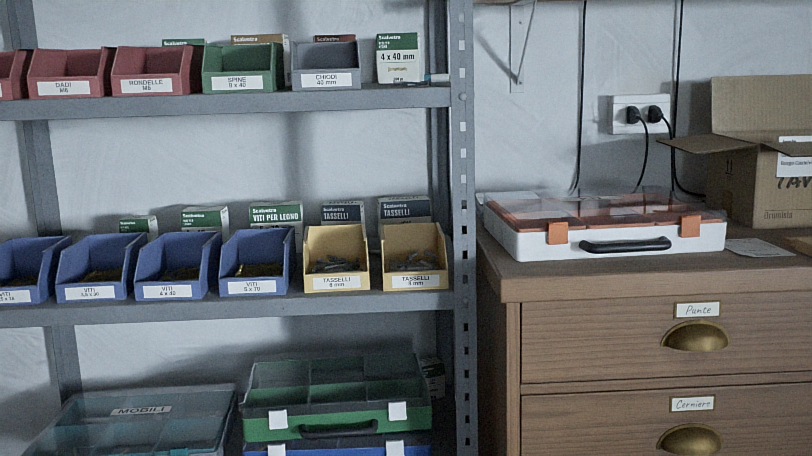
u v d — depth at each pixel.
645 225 1.159
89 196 1.584
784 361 1.135
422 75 1.565
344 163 1.595
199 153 1.577
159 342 1.659
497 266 1.129
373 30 1.541
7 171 1.564
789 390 1.145
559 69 1.575
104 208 1.591
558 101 1.590
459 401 1.255
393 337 1.682
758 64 1.593
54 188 1.563
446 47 1.528
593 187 1.631
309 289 1.231
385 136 1.588
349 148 1.589
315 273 1.227
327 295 1.215
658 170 1.632
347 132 1.582
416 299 1.217
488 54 1.562
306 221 1.618
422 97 1.149
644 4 1.556
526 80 1.577
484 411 1.381
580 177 1.625
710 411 1.146
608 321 1.108
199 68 1.243
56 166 1.568
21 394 1.665
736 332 1.121
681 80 1.592
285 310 1.210
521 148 1.608
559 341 1.111
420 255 1.387
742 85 1.491
